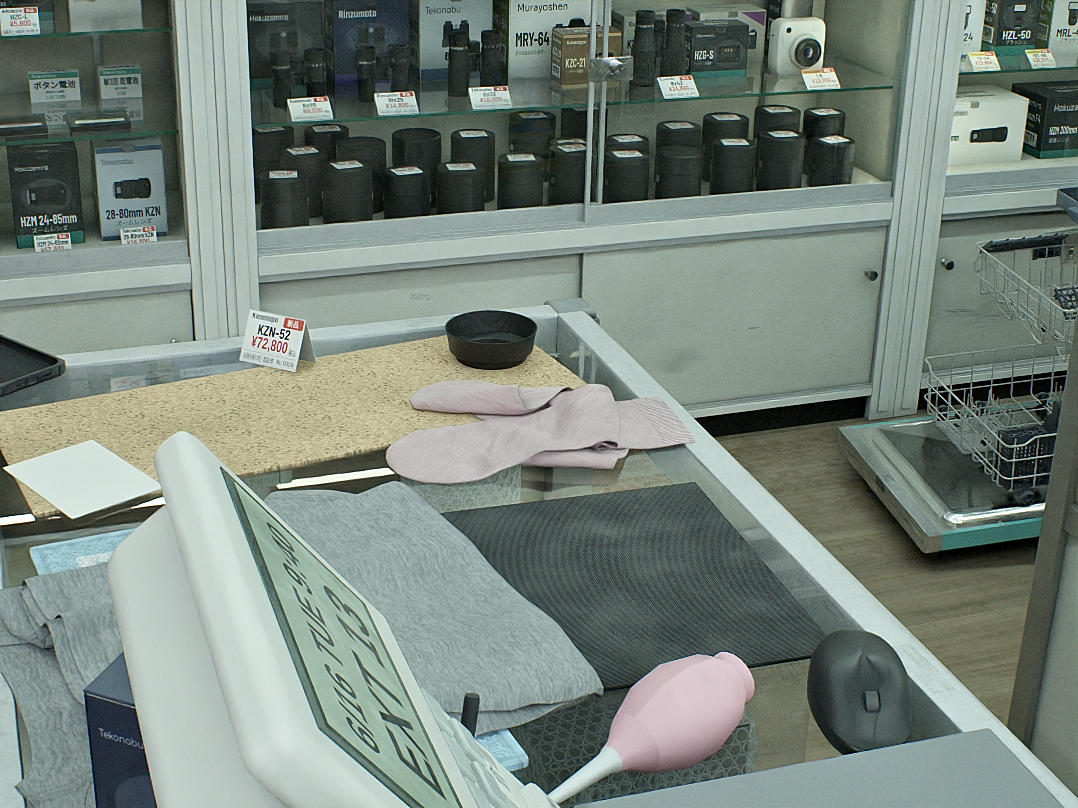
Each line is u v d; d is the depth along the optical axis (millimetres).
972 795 854
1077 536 1897
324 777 259
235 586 294
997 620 2812
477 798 354
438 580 1073
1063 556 1940
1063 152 3668
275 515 365
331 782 259
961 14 3232
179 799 279
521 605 1029
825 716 934
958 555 3018
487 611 1036
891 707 927
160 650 317
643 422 1322
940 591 2898
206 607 293
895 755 885
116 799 758
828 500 3208
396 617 1032
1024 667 2023
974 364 3623
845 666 948
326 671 296
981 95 3599
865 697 928
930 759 882
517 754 913
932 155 3337
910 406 3572
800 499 3209
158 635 322
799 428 3510
